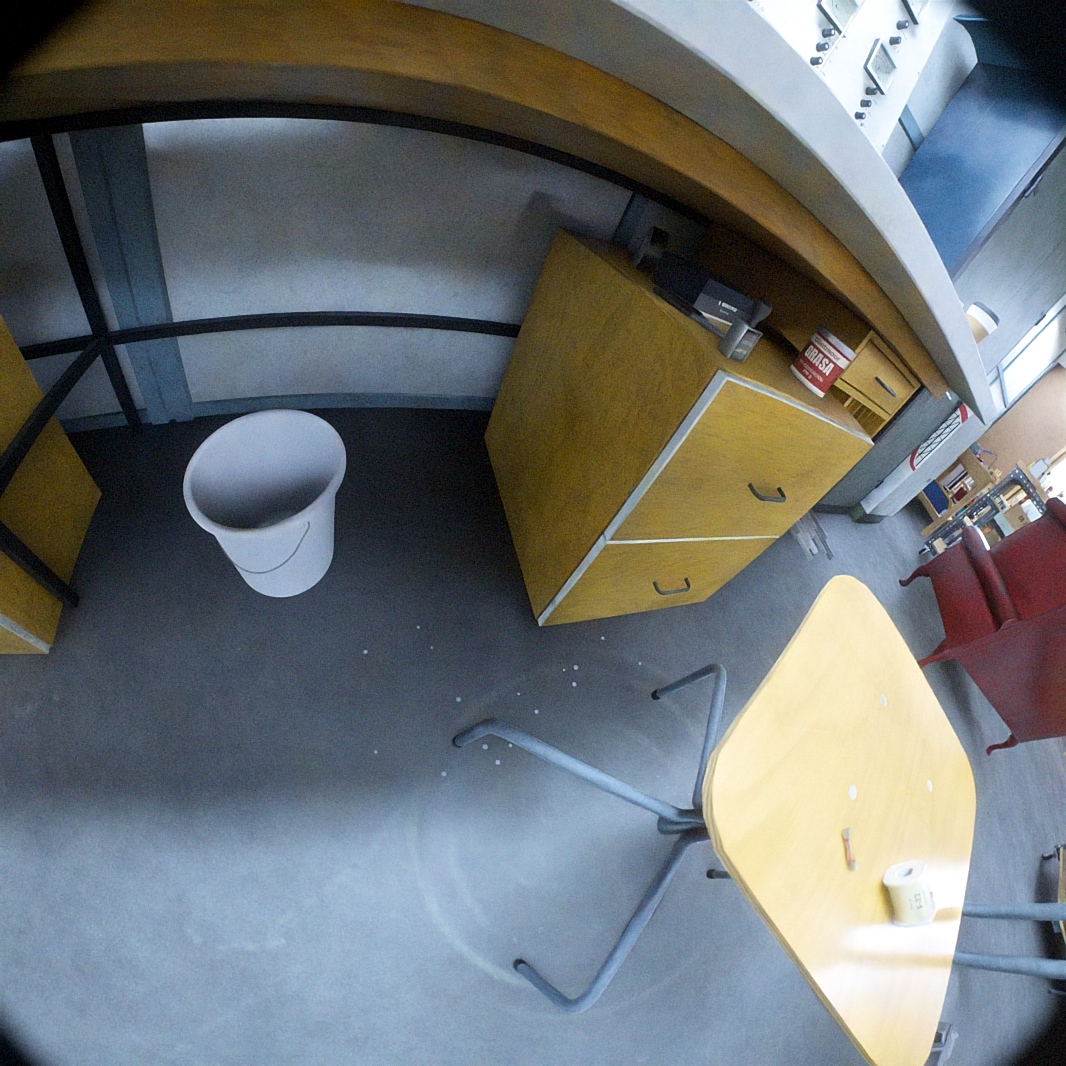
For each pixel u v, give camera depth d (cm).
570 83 16.4
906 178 55.8
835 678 25.9
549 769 71.9
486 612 87.1
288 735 60.2
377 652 74.8
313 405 104.0
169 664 57.4
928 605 178.2
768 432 48.2
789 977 50.7
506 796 66.7
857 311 43.5
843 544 164.2
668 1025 42.9
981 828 90.7
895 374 57.8
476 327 92.7
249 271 65.5
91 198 33.0
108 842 35.3
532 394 84.9
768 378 45.6
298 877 46.8
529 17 10.3
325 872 49.0
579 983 47.1
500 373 116.2
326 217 62.2
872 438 78.5
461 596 87.4
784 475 59.4
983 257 49.0
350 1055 30.2
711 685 93.6
